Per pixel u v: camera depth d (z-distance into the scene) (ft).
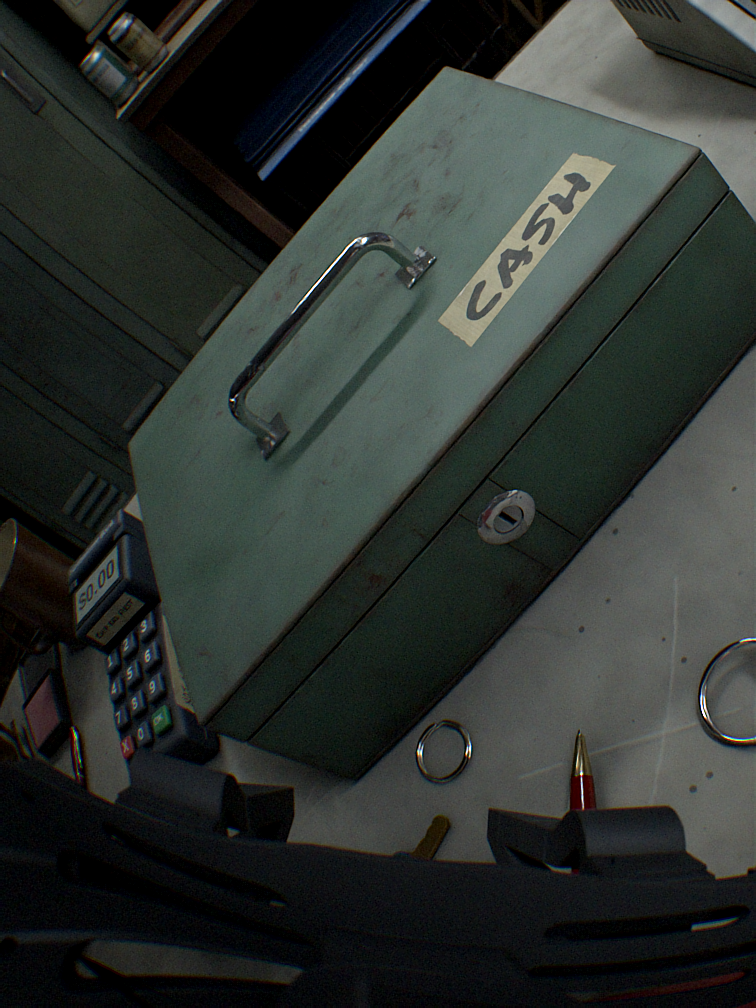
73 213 5.442
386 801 1.063
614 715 0.971
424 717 1.133
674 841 0.438
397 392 1.114
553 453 1.079
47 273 5.468
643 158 1.096
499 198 1.248
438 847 0.962
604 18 2.073
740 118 1.526
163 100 5.022
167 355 6.133
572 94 1.938
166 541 1.259
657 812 0.462
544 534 1.117
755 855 0.737
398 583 1.024
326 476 1.098
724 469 1.109
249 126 6.056
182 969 0.884
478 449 1.019
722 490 1.091
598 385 1.079
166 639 1.454
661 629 1.015
